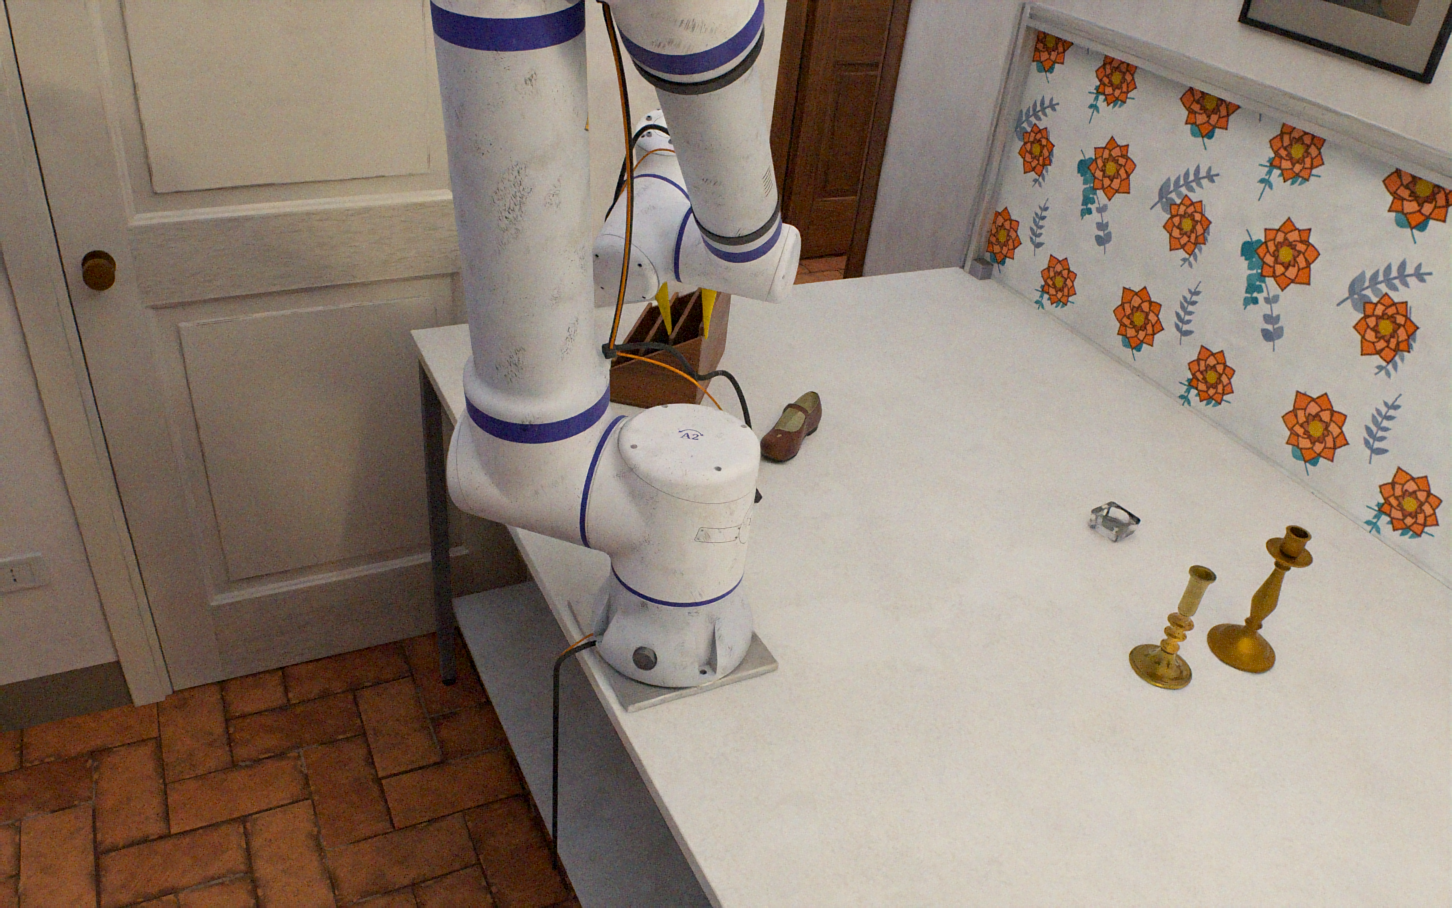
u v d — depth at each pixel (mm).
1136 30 2459
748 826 1096
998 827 1127
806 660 1312
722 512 1128
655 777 1136
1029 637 1393
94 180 1652
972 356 2071
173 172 1707
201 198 1758
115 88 1606
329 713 2273
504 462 1136
